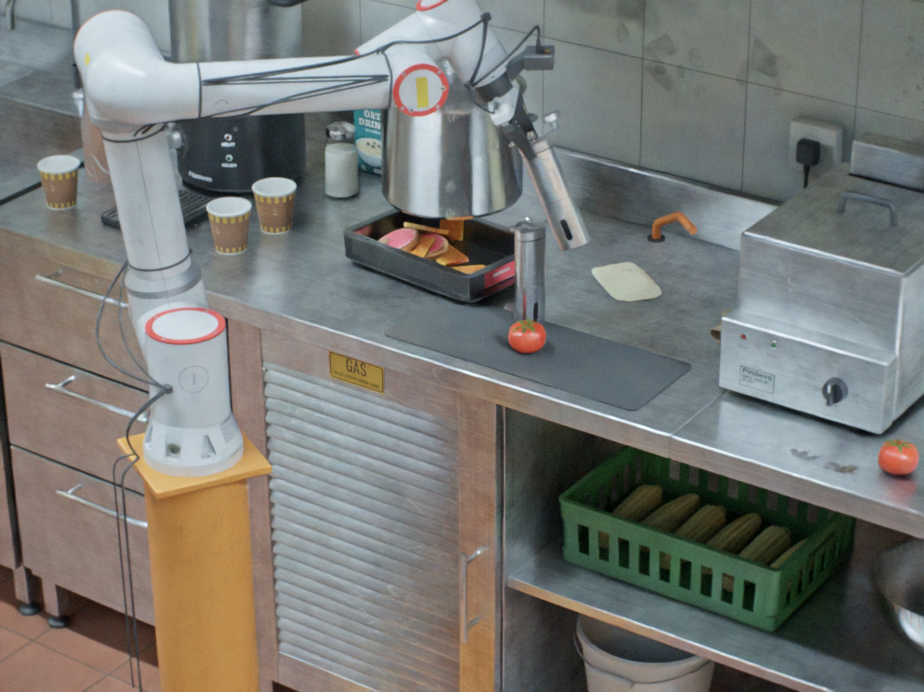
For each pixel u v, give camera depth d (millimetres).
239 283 3818
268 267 3874
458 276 3698
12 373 4218
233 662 3509
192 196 4108
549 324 3669
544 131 4095
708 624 3602
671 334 3643
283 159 4128
